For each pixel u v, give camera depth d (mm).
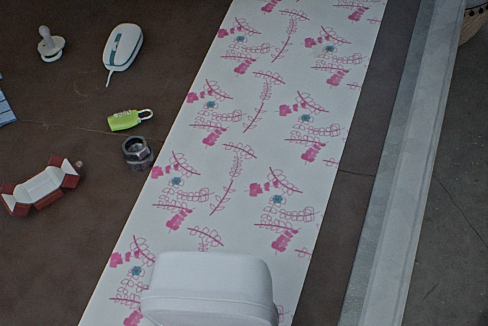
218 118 791
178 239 704
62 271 704
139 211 731
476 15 1567
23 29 942
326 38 840
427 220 1443
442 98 372
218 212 716
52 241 727
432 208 1458
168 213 724
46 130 823
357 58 813
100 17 931
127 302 671
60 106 843
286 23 866
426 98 373
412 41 812
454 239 1409
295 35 851
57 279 699
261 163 744
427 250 1404
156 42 884
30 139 818
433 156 351
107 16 930
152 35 893
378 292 312
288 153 746
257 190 724
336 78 799
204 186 738
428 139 357
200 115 797
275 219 700
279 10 883
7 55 915
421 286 1361
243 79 821
